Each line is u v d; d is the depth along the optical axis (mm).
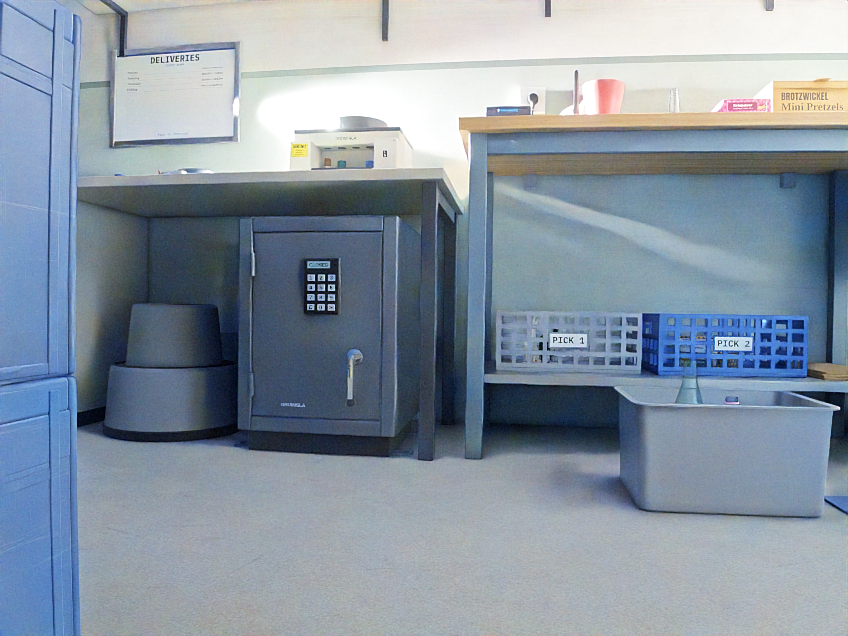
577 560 1025
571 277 2227
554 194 2231
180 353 1937
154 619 803
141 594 873
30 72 509
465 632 789
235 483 1446
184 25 2428
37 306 526
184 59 2423
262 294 1749
